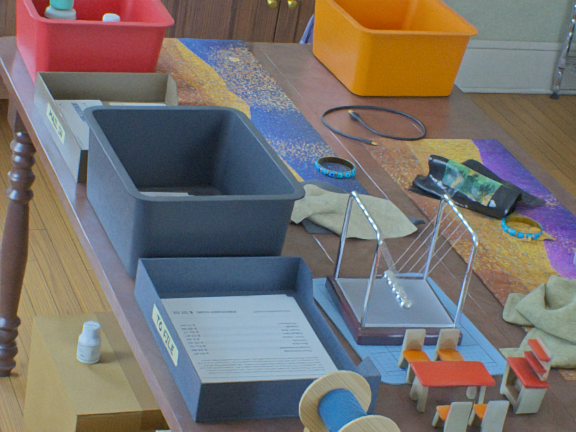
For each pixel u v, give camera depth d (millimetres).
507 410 2264
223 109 2689
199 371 2210
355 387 1972
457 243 2715
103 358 3152
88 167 2619
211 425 2112
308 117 3113
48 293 3861
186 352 2147
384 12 3474
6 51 3170
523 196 2924
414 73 3267
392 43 3207
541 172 3056
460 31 3317
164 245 2400
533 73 5615
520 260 2696
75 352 3154
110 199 2500
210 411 2110
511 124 5346
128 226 2411
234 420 2130
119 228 2461
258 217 2432
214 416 2116
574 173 5057
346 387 1967
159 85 3038
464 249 2699
